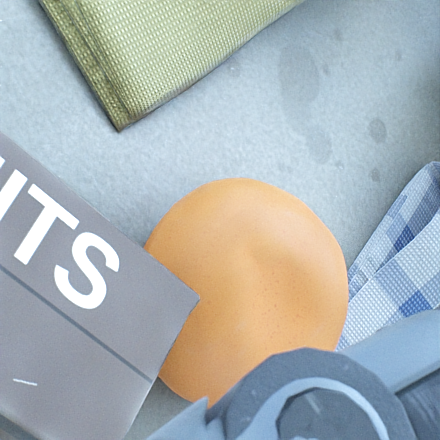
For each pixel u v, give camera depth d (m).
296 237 0.285
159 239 0.284
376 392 0.109
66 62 0.306
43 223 0.228
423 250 0.360
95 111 0.311
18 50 0.297
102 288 0.235
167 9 0.324
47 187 0.229
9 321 0.219
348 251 0.369
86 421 0.228
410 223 0.379
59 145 0.301
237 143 0.344
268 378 0.105
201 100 0.337
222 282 0.274
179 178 0.327
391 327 0.122
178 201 0.301
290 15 0.367
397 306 0.363
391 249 0.371
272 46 0.360
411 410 0.111
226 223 0.280
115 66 0.310
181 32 0.327
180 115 0.330
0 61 0.293
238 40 0.342
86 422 0.228
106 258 0.236
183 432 0.103
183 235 0.280
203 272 0.274
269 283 0.281
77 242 0.232
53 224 0.229
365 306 0.357
